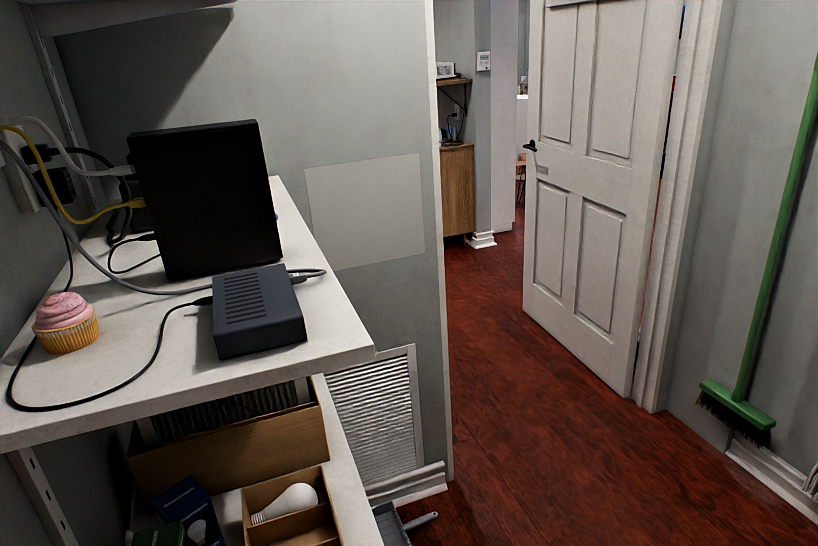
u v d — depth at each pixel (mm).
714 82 1685
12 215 710
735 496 1827
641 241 2022
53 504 625
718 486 1871
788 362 1722
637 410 2266
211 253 733
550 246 2694
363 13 1259
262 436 905
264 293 601
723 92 1701
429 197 1502
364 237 1480
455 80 3619
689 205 1853
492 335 2910
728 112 1698
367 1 1252
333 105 1317
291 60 1245
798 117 1495
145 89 1168
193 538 769
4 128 593
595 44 2077
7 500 553
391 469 1861
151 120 1195
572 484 1925
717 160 1773
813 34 1415
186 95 1200
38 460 638
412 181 1464
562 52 2286
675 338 2103
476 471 2015
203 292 695
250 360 534
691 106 1733
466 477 1991
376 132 1379
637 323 2176
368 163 1402
